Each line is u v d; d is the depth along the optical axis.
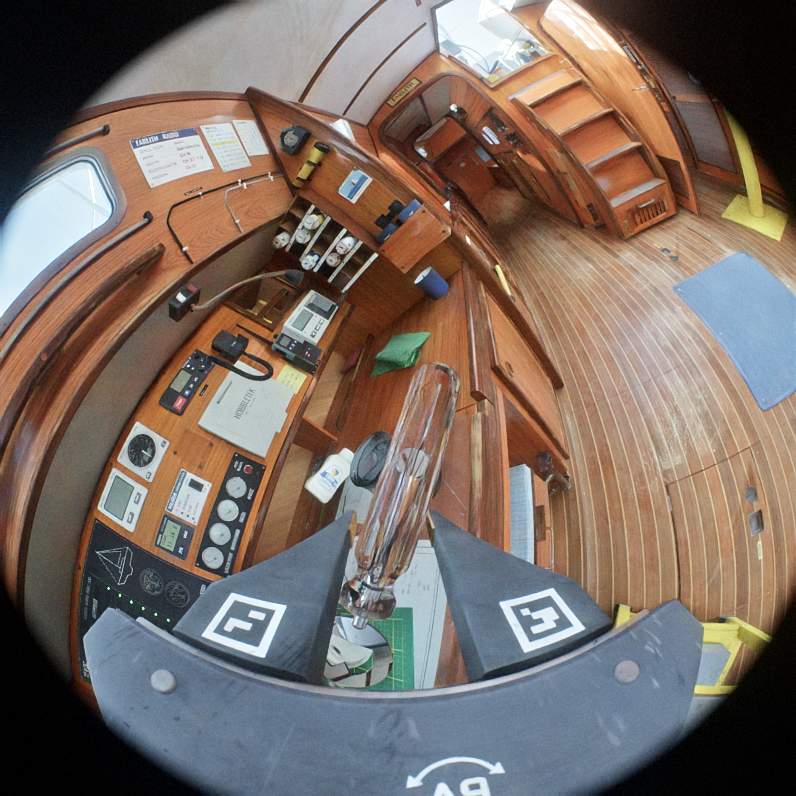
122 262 0.197
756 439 0.253
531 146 1.060
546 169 1.181
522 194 2.593
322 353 0.786
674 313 0.707
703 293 0.556
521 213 2.509
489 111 0.982
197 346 0.530
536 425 0.651
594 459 0.847
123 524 0.260
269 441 0.546
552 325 1.377
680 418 0.585
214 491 0.439
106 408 0.250
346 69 0.419
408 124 1.739
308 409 1.003
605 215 1.087
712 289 0.505
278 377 0.657
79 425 0.172
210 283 0.471
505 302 0.846
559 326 1.327
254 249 0.593
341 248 0.637
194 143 0.224
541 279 1.652
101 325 0.186
